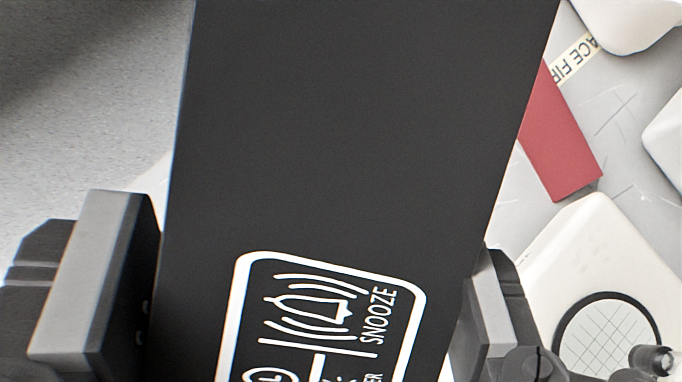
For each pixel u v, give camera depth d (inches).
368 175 3.28
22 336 2.67
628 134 20.42
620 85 20.15
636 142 20.61
